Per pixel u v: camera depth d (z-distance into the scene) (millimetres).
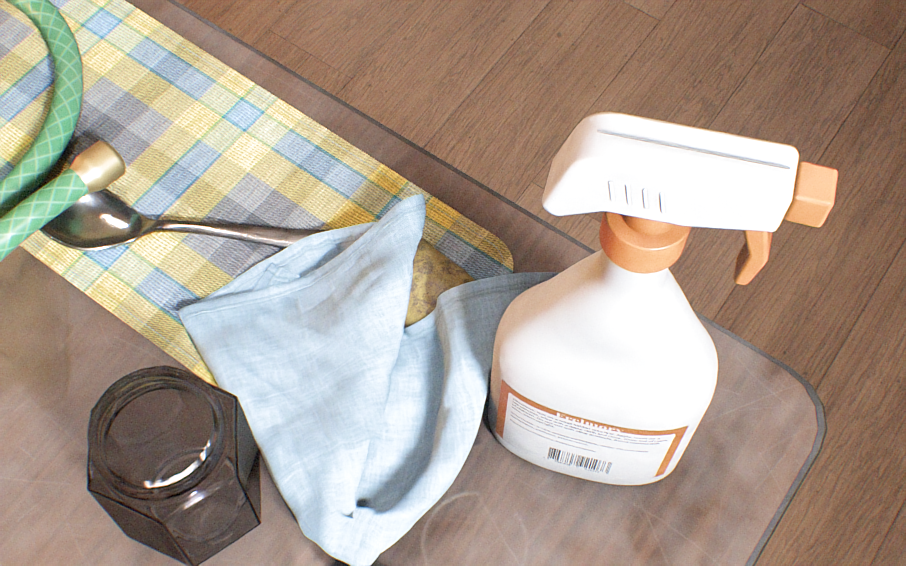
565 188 412
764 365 654
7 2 759
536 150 1589
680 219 411
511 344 529
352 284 638
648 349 490
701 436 633
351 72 1643
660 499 616
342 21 1685
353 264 647
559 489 618
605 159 395
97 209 682
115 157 665
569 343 503
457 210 697
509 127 1606
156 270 670
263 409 603
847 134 1612
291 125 719
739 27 1697
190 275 669
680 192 396
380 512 570
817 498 1369
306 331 636
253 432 601
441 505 612
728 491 619
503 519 609
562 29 1688
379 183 701
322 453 581
